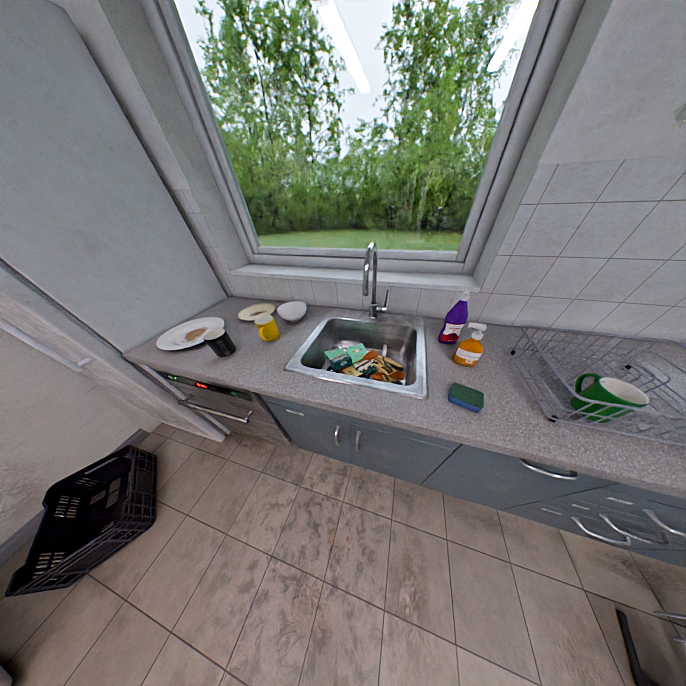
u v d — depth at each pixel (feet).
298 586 2.679
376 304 2.798
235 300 3.694
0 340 2.674
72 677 2.205
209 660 2.263
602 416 1.321
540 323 2.554
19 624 2.500
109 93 2.039
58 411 3.241
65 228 1.904
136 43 1.974
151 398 2.973
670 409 1.599
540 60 1.588
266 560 2.883
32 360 2.935
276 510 3.348
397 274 2.970
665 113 1.353
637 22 1.181
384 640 2.331
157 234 2.600
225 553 2.954
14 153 1.613
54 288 1.895
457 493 2.898
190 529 3.185
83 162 1.947
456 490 2.812
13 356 2.783
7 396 2.785
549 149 1.594
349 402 1.751
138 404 3.730
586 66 1.317
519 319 2.594
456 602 2.534
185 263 2.982
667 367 1.975
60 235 1.883
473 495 2.752
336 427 2.350
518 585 2.628
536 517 2.648
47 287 1.857
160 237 2.636
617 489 1.597
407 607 2.514
